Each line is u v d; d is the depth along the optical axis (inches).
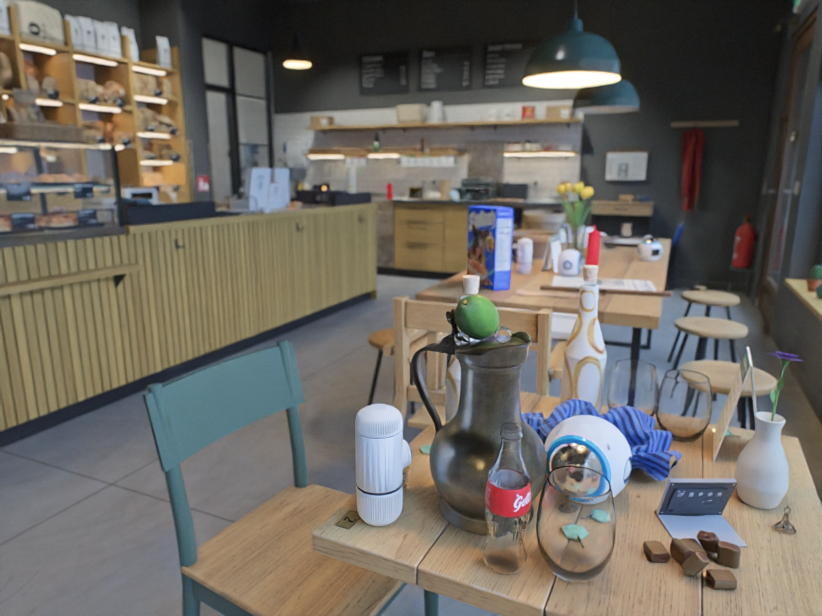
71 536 75.97
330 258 187.07
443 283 92.80
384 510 29.06
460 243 249.46
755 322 187.01
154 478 90.45
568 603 24.27
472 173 268.61
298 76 296.45
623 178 241.67
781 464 30.46
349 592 40.40
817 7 154.73
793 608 24.04
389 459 28.53
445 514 30.36
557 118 241.18
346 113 289.59
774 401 31.33
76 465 94.39
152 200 140.22
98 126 199.77
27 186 98.22
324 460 96.28
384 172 286.90
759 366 144.13
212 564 43.18
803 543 28.29
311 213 173.24
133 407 117.78
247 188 160.43
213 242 138.79
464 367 28.77
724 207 230.23
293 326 175.88
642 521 30.02
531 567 26.50
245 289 150.79
